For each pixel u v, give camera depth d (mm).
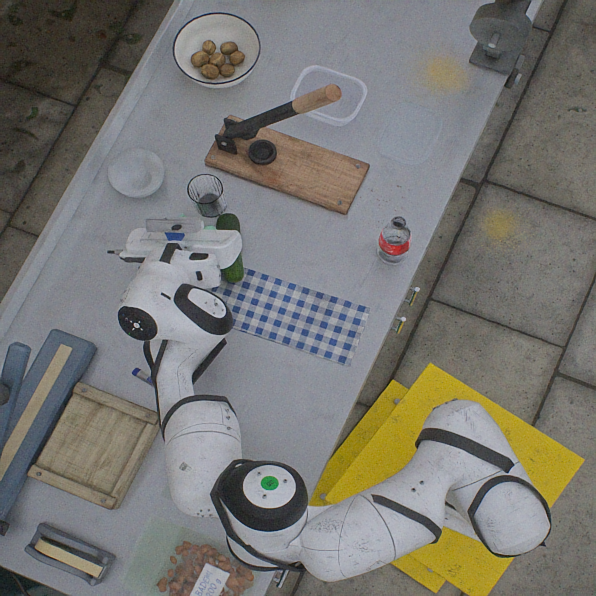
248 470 1198
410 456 1669
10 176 2737
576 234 2651
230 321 1479
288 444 1651
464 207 2680
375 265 1731
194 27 1810
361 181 1755
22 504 1635
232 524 1214
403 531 1218
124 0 2877
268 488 1171
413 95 1817
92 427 1621
